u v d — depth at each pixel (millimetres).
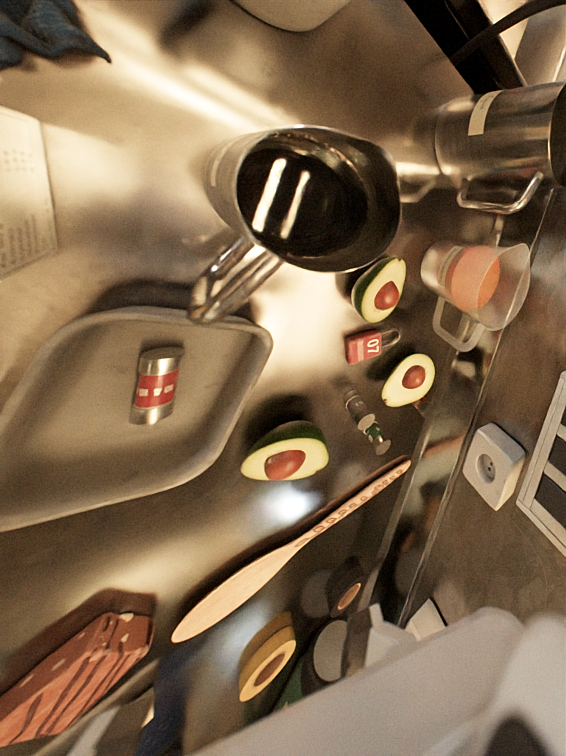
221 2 184
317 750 71
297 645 400
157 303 198
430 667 92
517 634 102
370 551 476
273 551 316
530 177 293
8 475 158
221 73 193
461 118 313
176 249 199
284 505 322
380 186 200
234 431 260
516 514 384
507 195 503
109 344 185
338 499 385
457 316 488
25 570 184
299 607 383
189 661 285
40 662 201
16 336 158
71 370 173
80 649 204
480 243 483
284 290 261
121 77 162
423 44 302
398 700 82
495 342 452
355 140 157
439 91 335
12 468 161
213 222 210
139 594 237
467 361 481
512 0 475
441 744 73
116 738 79
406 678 88
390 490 473
